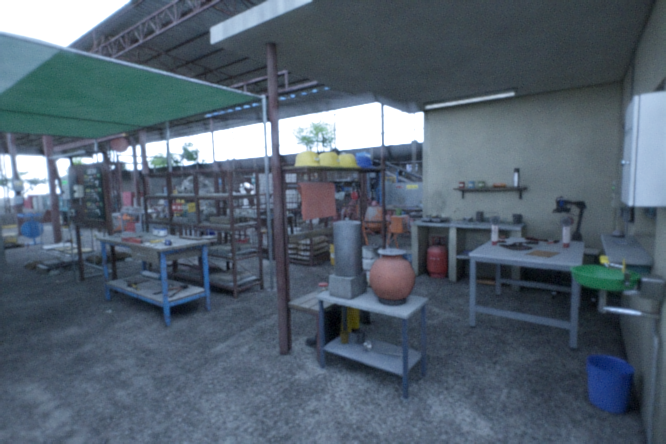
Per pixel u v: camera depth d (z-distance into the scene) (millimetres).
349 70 3480
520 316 3180
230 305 4287
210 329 3580
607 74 3846
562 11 2363
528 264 3102
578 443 1915
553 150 4561
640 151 1574
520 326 3456
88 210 5033
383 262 2430
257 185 4723
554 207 4612
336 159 3127
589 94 4288
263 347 3151
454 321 3621
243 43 2755
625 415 2130
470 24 2524
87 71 3299
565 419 2108
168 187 5236
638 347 2327
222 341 3295
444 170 5425
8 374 2799
